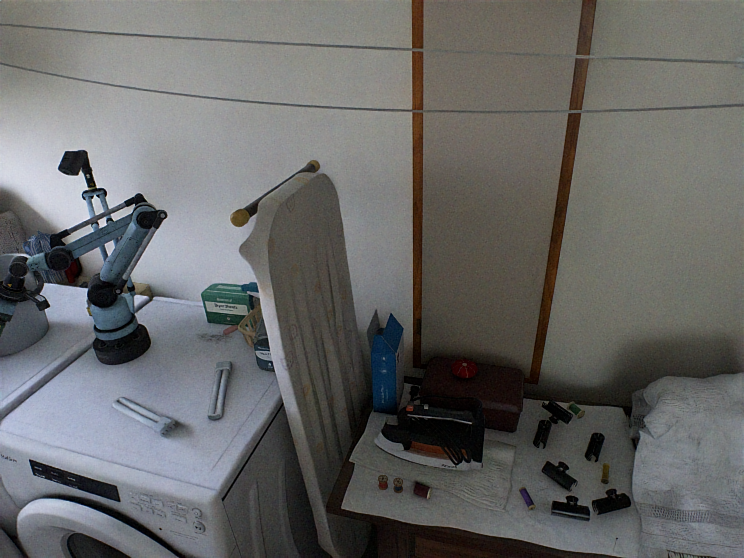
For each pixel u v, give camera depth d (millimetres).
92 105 1533
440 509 1142
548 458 1263
